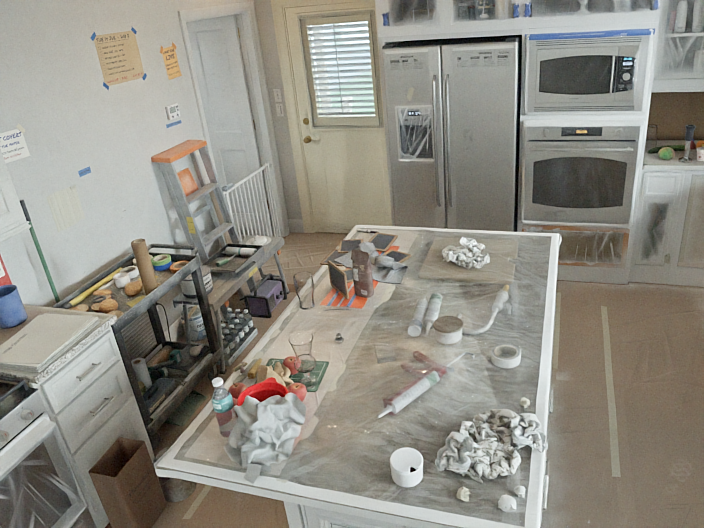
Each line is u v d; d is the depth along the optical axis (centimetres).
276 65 502.8
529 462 164.3
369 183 527.2
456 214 433.0
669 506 252.3
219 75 505.0
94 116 326.3
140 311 288.5
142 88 362.2
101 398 259.0
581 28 361.6
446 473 163.4
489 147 403.0
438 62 387.6
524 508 150.4
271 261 516.7
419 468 158.0
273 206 545.3
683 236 405.3
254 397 189.8
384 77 403.2
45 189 297.9
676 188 389.3
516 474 160.9
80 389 246.4
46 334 245.8
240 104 511.2
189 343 368.9
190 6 402.4
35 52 286.5
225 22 481.2
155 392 317.9
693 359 342.4
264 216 529.9
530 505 151.1
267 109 514.1
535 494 154.1
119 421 270.7
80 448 249.0
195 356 351.4
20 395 220.8
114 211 346.2
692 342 357.4
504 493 155.4
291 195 557.4
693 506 251.0
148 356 355.4
